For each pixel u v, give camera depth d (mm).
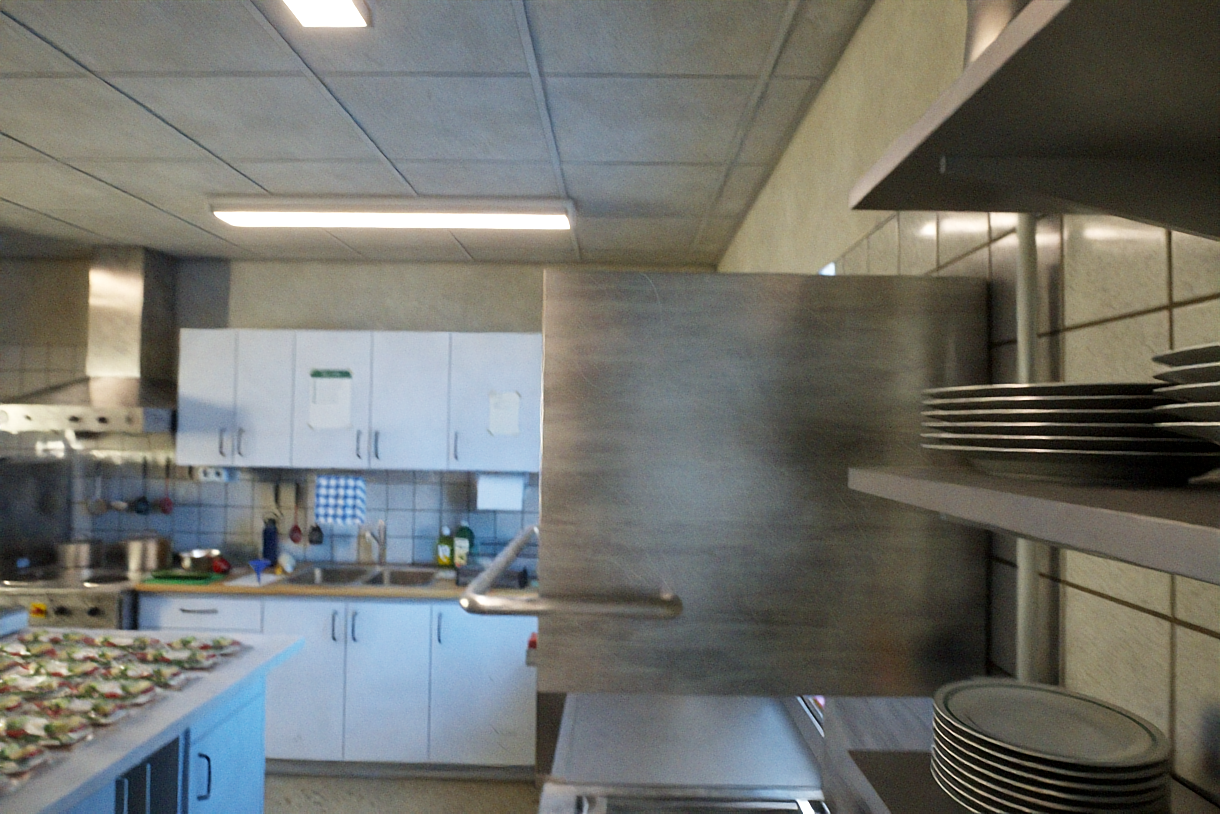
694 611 966
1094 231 761
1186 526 272
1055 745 539
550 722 3184
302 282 3869
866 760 653
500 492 3511
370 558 3814
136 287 3610
